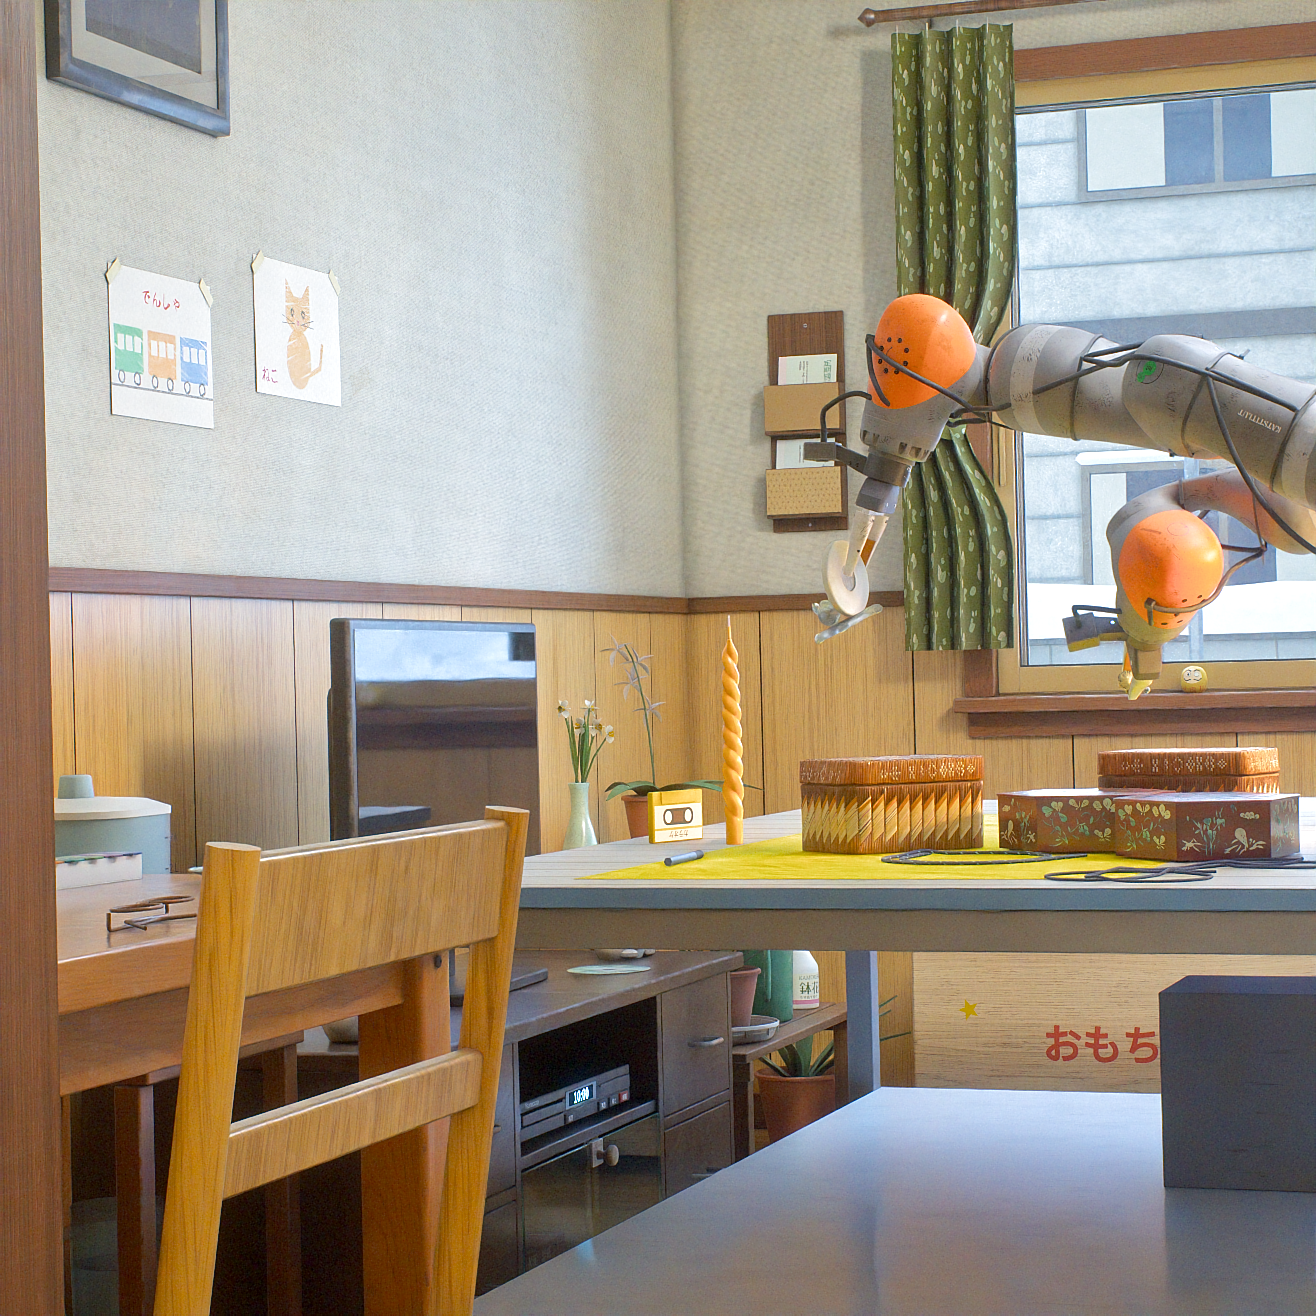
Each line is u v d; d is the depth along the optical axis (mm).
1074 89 5910
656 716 5976
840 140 6053
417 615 4877
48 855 1479
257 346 4355
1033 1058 5329
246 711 4297
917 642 5875
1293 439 3430
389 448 4789
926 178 5855
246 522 4312
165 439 4091
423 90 4956
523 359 5347
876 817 3565
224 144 4279
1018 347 3689
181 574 4102
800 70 6080
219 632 4225
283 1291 3523
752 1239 3685
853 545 3835
